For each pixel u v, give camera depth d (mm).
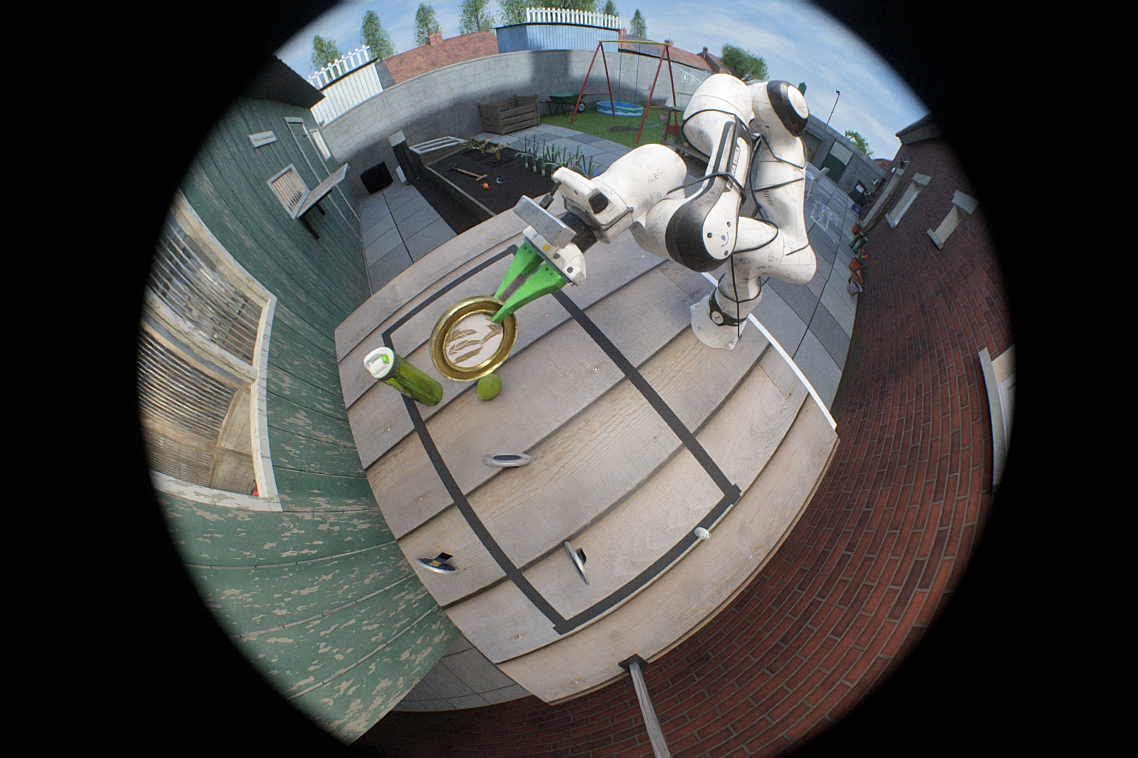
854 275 1745
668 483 550
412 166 2469
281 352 462
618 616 419
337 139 1637
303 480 357
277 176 426
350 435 686
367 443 584
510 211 946
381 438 591
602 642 386
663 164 252
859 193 3378
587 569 475
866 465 645
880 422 696
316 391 599
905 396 553
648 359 671
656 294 754
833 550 502
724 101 187
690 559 471
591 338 697
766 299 1690
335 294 1061
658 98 4590
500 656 358
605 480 558
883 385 804
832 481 836
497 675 720
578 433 602
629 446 587
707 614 397
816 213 2550
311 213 927
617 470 566
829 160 3797
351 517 453
